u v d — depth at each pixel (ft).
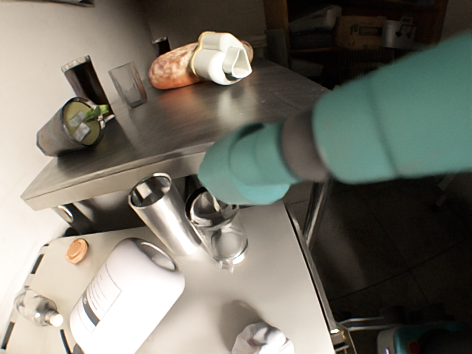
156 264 0.451
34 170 1.045
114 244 0.833
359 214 3.528
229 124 0.739
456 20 2.468
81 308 0.371
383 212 3.404
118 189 0.757
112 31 2.287
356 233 3.245
